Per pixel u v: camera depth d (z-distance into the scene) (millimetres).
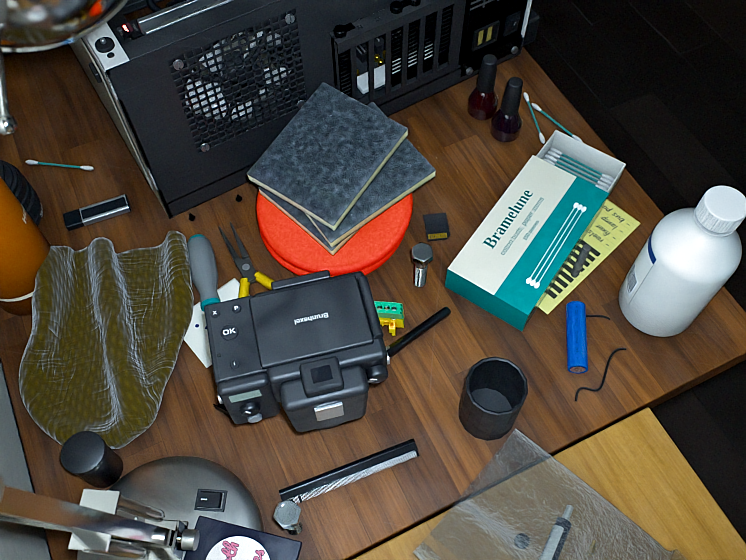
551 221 705
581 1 2012
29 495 322
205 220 749
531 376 662
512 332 684
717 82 1859
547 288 680
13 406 652
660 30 1953
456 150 793
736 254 585
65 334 669
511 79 738
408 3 688
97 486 609
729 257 580
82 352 667
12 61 864
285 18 629
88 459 572
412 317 693
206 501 585
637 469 622
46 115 821
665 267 597
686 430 1409
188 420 644
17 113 823
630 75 1873
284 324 526
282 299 536
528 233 698
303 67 688
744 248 1612
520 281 672
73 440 579
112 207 749
